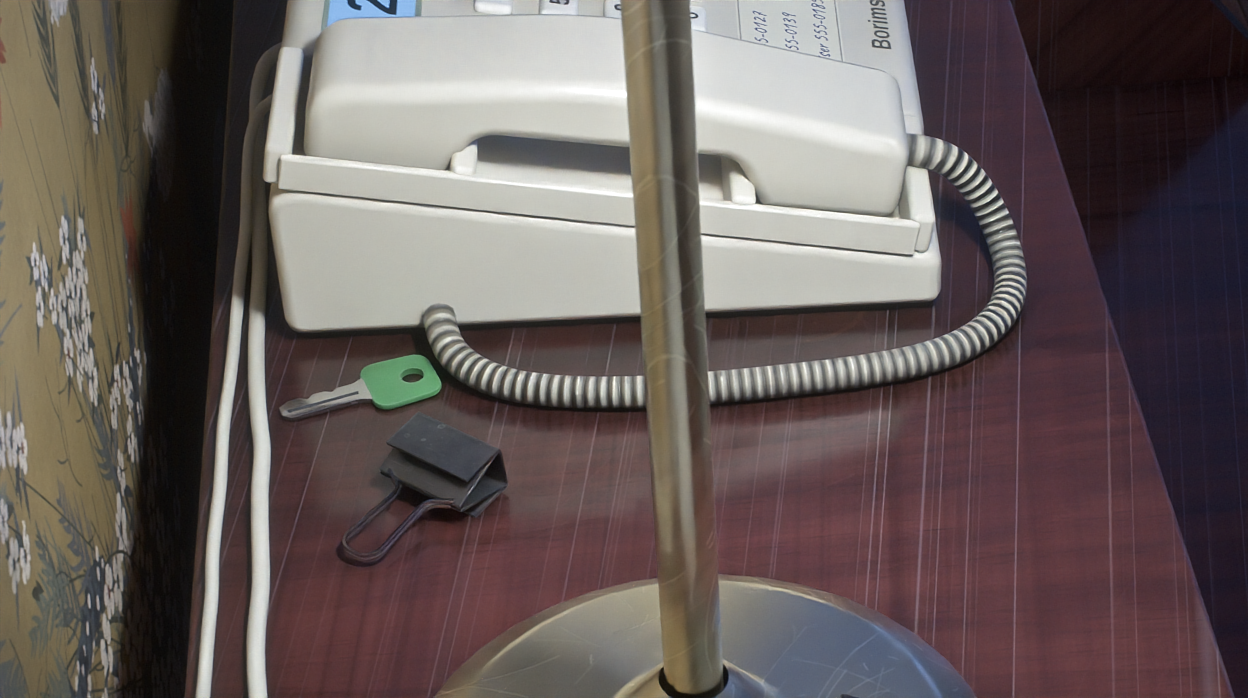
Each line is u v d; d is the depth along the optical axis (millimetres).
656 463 733
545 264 967
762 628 829
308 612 885
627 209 954
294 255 963
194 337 1213
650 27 655
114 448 981
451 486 910
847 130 953
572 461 932
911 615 870
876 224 959
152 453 1066
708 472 736
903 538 896
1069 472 916
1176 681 844
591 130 947
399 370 969
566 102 941
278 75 974
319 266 966
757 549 896
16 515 803
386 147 950
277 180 948
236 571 901
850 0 1064
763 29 1040
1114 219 1536
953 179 982
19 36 870
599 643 828
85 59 990
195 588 896
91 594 913
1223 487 1370
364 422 953
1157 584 875
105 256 996
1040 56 1619
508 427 947
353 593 890
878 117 962
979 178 982
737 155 954
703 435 728
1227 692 839
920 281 973
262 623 876
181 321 1176
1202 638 857
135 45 1113
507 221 957
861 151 953
